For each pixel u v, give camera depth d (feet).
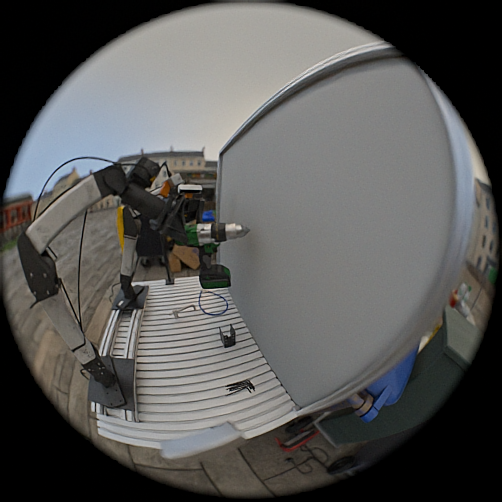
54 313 0.234
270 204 1.061
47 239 0.229
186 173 17.967
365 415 0.272
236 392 0.971
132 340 1.151
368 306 0.425
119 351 1.010
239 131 1.310
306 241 0.763
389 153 0.263
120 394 0.457
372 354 0.355
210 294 2.479
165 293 2.322
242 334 1.750
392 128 0.201
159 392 0.759
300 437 0.879
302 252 0.801
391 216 0.328
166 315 1.841
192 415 0.627
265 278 1.247
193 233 1.205
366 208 0.420
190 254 7.559
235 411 0.744
